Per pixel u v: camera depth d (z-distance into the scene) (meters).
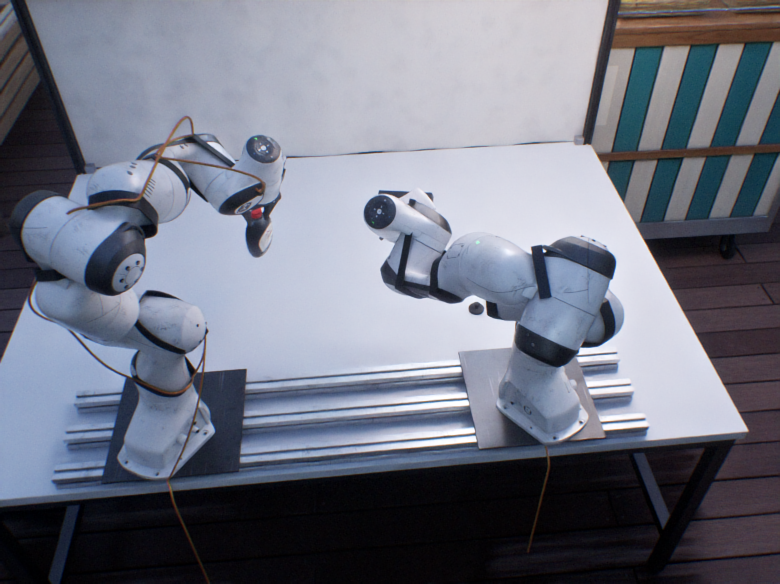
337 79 2.342
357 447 1.589
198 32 2.190
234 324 1.924
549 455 1.648
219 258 2.125
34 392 1.754
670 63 2.535
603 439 1.648
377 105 2.430
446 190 2.379
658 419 1.693
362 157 2.527
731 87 2.626
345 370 1.753
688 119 2.704
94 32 2.156
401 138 2.521
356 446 1.599
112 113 2.344
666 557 2.128
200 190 1.429
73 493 1.552
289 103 2.389
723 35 2.469
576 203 2.325
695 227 3.076
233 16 2.167
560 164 2.493
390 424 1.683
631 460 2.289
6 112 3.563
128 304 1.240
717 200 2.994
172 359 1.402
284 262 2.111
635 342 1.874
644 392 1.752
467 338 1.886
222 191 1.400
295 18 2.191
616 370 1.804
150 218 1.134
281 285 2.038
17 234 1.082
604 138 2.728
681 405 1.723
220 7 2.145
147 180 1.119
